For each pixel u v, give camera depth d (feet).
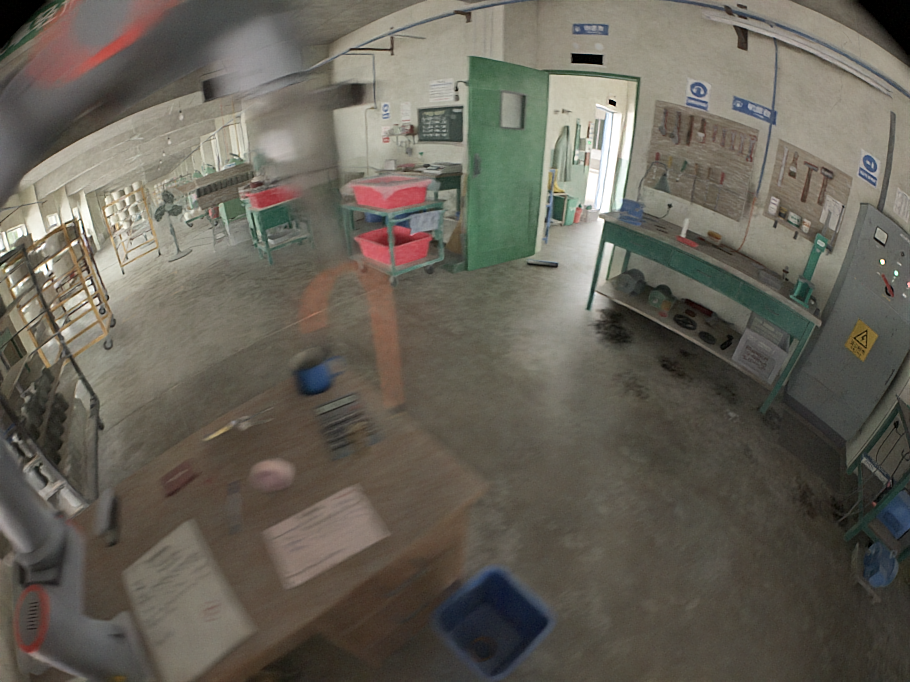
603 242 7.619
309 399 2.850
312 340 1.251
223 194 13.045
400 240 10.615
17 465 0.822
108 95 0.312
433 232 13.187
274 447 2.495
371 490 2.258
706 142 5.470
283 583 1.806
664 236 6.317
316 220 0.992
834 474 5.112
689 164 6.197
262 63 0.504
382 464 2.401
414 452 2.473
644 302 8.277
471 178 8.459
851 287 3.974
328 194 0.924
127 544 1.843
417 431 2.606
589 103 12.284
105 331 8.271
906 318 2.966
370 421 2.605
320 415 2.629
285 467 2.187
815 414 5.992
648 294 8.668
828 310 4.917
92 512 1.974
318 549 1.942
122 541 1.852
